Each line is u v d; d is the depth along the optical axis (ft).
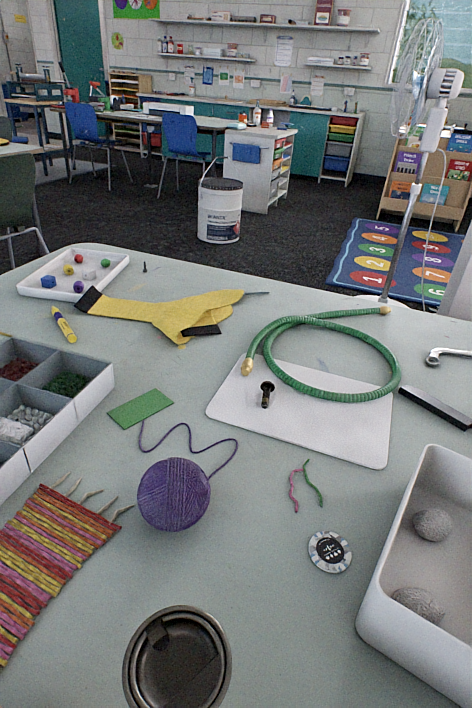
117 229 10.527
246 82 17.785
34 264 2.918
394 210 13.633
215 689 0.970
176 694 0.958
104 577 1.164
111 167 16.244
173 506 1.184
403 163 12.464
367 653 1.053
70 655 1.006
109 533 1.265
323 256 9.903
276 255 9.741
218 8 16.814
